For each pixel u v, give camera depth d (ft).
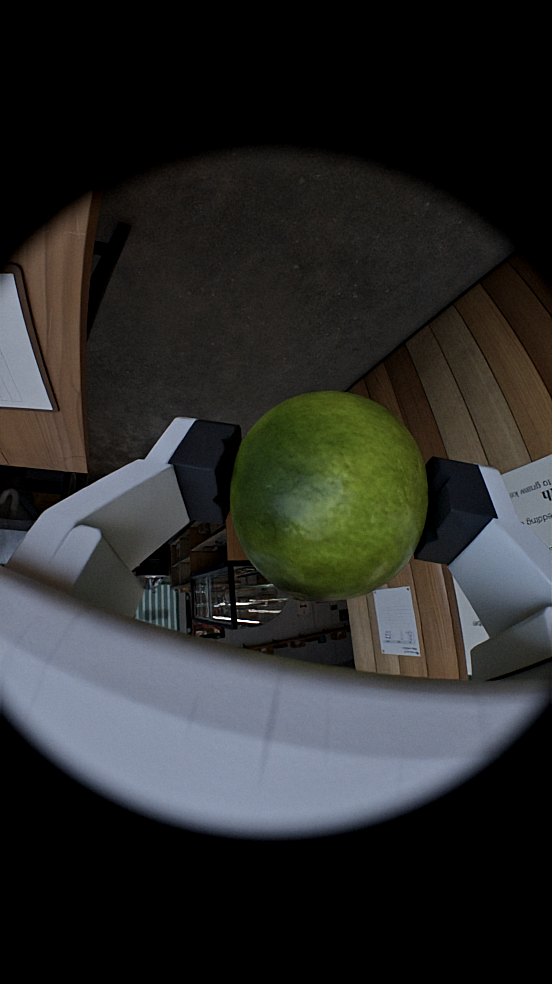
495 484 0.170
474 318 3.193
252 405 5.618
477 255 2.762
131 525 0.172
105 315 3.309
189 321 3.639
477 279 3.099
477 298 3.130
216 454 0.182
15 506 4.533
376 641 4.191
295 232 2.634
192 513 0.211
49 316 0.740
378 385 4.661
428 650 3.427
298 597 0.173
